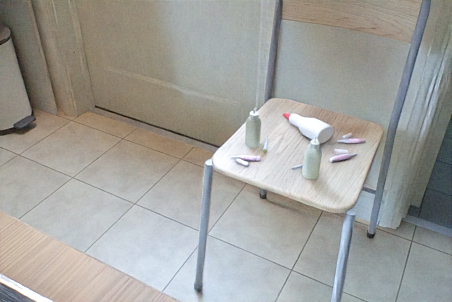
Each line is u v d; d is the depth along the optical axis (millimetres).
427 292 1285
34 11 1843
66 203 1584
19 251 437
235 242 1437
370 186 1460
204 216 1130
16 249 439
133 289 401
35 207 1567
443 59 1144
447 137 1936
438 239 1452
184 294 1276
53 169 1742
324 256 1392
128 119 2040
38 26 1878
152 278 1321
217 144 1862
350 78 1308
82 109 2077
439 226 1495
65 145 1875
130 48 1837
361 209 1509
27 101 1990
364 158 1053
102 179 1694
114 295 396
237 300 1260
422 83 1191
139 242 1436
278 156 1058
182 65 1746
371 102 1314
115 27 1819
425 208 1571
